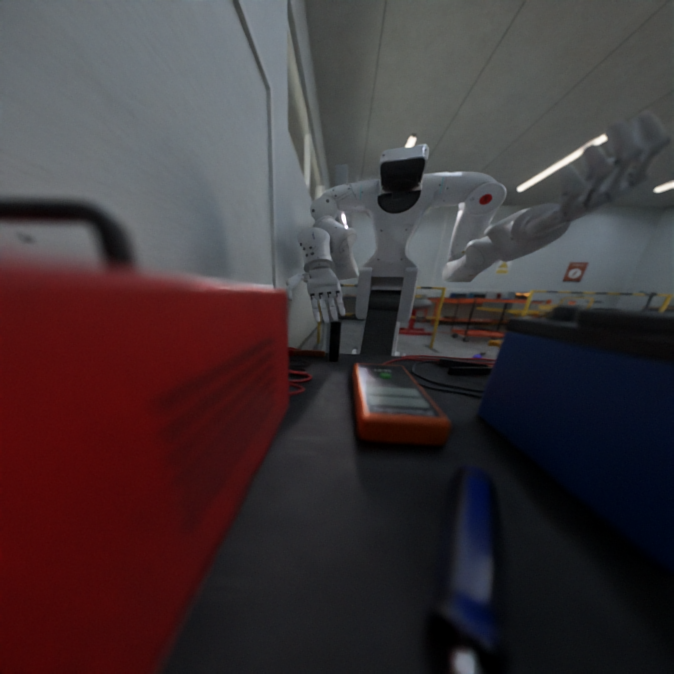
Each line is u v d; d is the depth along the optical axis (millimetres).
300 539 134
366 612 104
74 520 51
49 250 343
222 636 95
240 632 96
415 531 141
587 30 1731
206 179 694
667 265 4653
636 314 142
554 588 115
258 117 1019
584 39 1790
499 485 178
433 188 605
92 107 383
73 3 348
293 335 2126
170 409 79
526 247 373
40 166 326
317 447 215
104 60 395
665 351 128
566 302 5523
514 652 93
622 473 143
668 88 2167
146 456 70
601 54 1893
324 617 102
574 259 5192
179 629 97
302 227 2145
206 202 703
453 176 590
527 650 94
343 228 531
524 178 3826
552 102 2361
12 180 300
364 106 2490
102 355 55
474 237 679
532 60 1958
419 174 619
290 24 1442
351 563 123
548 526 147
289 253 1745
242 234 955
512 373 236
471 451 217
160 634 82
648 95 2246
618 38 1776
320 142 2805
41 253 334
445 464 199
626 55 1894
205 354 96
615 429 148
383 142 3057
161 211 539
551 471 188
